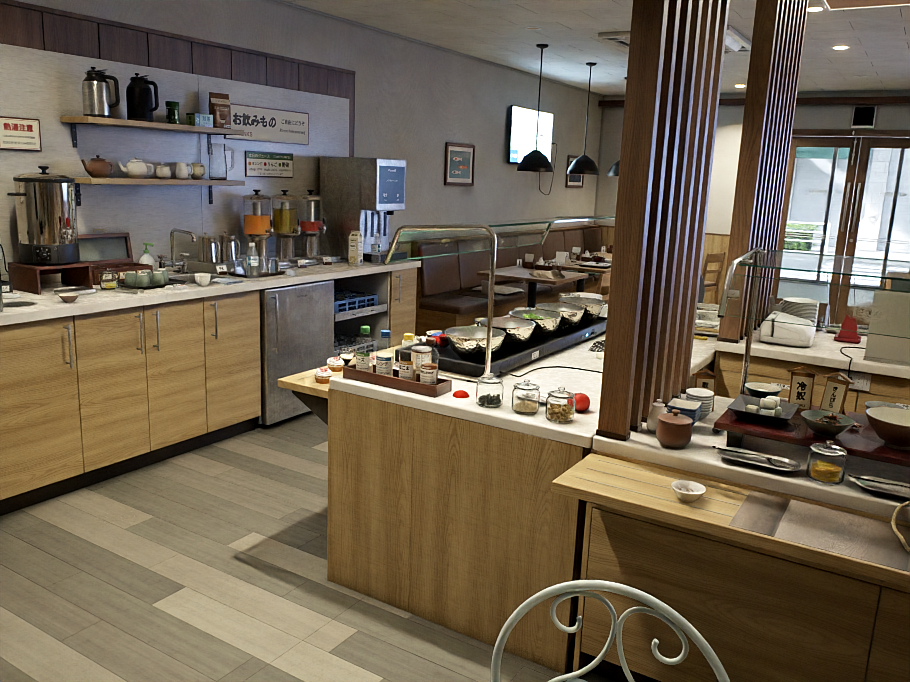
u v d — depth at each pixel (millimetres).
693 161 2386
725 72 7400
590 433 2260
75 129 3961
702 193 2583
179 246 4623
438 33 5972
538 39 6055
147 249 4338
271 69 5042
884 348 3183
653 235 2171
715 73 2500
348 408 2722
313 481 3840
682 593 2165
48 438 3392
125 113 4193
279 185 5247
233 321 4210
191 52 4509
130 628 2567
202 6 4518
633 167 2064
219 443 4310
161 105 4376
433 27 5735
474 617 2573
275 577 2926
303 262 4977
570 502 2309
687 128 2282
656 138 2123
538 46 6272
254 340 4364
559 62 7209
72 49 3897
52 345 3345
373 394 2650
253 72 4918
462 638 2589
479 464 2462
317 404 2835
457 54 6862
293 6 5124
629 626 2271
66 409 3445
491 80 7423
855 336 3500
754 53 3161
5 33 3613
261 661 2424
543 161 6389
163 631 2558
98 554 3041
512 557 2453
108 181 3915
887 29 5127
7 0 3594
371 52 5865
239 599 2767
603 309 4118
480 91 7282
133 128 4247
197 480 3793
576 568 2366
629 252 2108
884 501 1853
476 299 6914
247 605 2731
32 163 3804
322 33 5391
